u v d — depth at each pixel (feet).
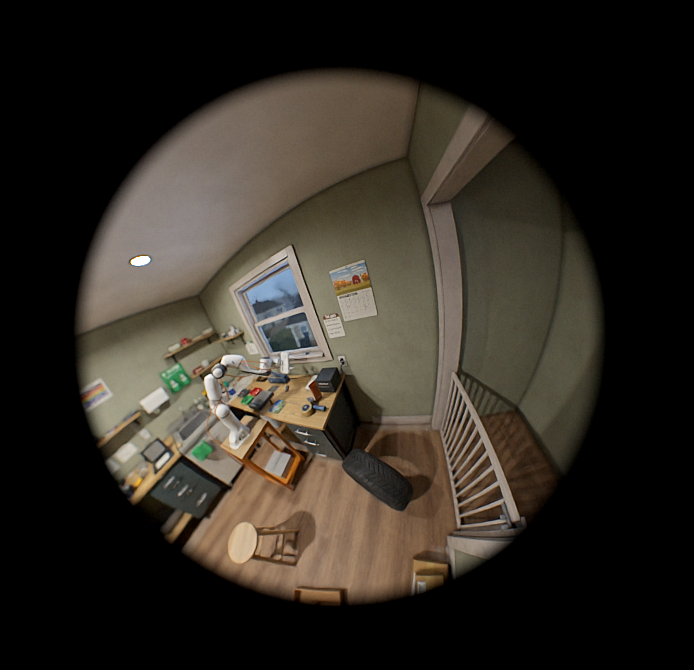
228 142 0.759
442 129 0.647
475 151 0.558
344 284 3.270
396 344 3.571
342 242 2.850
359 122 0.956
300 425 3.109
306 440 3.564
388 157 1.675
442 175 1.046
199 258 2.843
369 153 1.552
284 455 4.152
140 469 1.753
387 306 3.213
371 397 4.735
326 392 3.902
